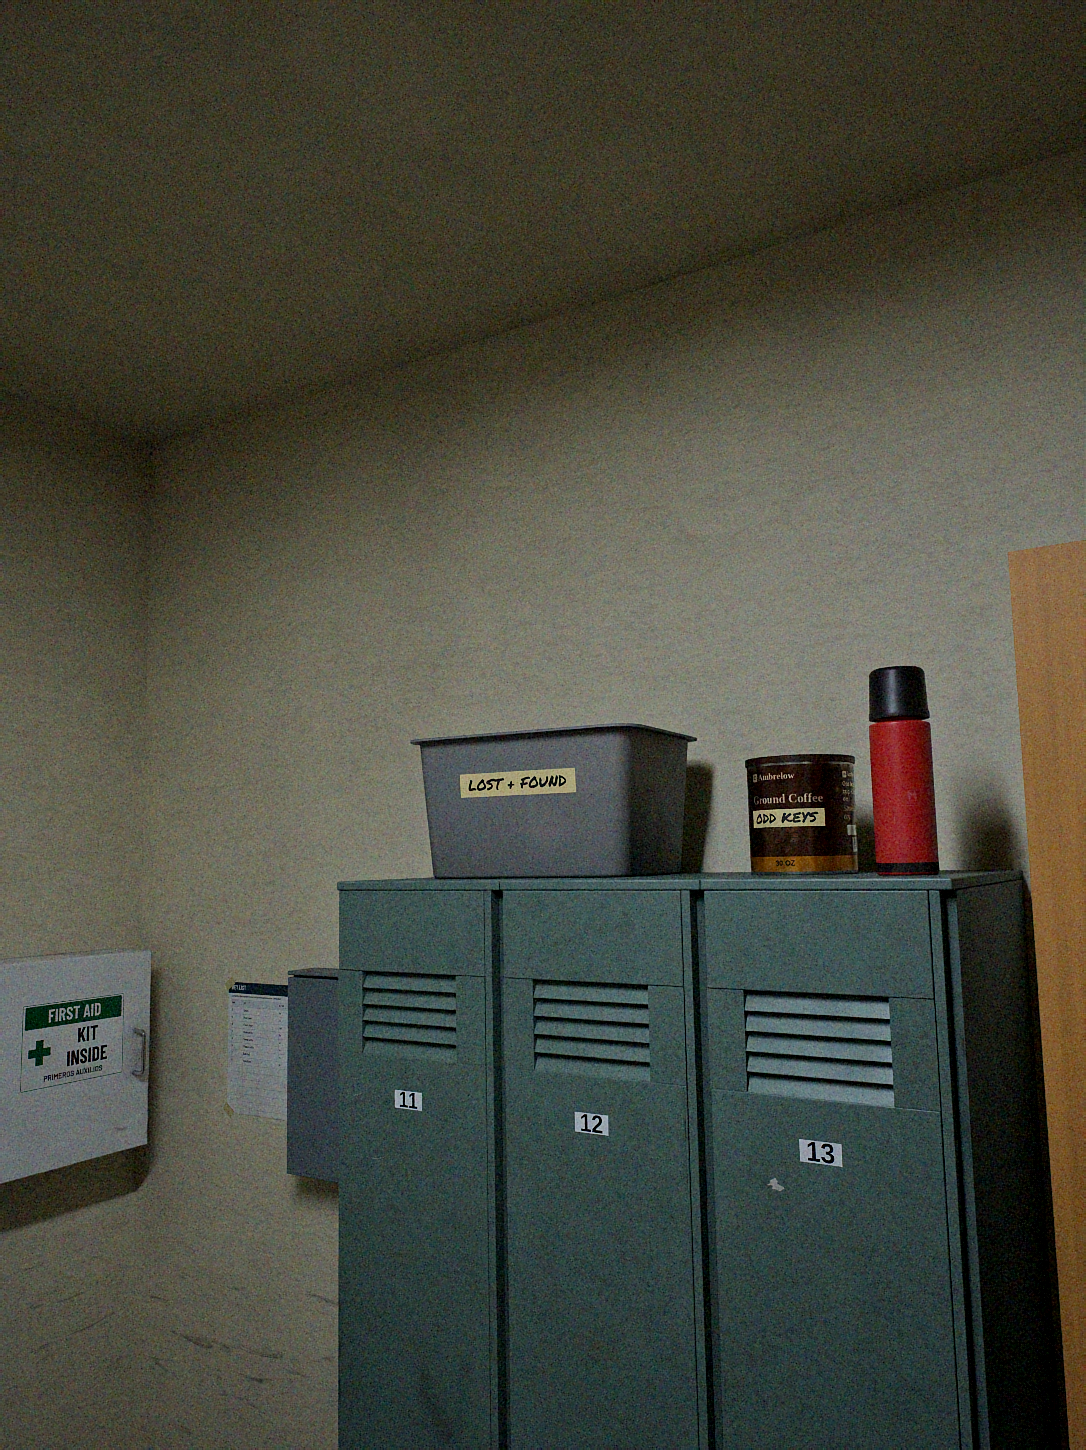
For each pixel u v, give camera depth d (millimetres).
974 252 1733
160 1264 2504
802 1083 1311
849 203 1795
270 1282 2324
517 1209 1493
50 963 2281
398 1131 1611
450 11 1371
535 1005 1513
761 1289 1307
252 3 1352
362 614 2350
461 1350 1521
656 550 1987
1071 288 1652
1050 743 980
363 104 1537
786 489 1865
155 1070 2569
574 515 2087
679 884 1408
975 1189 1213
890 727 1401
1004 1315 1287
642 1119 1407
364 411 2398
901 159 1683
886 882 1271
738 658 1885
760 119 1584
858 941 1282
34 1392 2327
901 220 1800
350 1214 1645
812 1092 1300
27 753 2426
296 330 2188
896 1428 1214
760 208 1804
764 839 1550
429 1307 1555
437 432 2283
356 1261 1631
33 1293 2342
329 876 2335
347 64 1459
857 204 1798
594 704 2028
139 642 2697
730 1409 1314
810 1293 1277
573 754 1638
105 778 2587
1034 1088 1564
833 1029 1294
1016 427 1677
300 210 1784
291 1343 2279
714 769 1891
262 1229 2349
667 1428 1354
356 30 1399
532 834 1667
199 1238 2446
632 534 2016
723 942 1370
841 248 1851
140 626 2704
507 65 1466
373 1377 1596
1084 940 951
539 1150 1483
